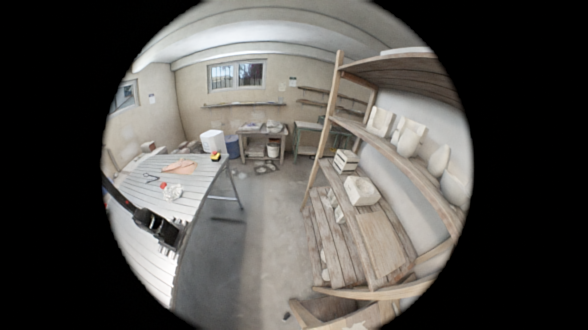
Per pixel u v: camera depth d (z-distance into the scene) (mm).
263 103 2003
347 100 2178
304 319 222
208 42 911
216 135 1668
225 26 511
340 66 488
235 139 2235
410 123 300
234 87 1935
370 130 540
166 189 473
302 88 1957
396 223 434
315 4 329
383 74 329
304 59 1634
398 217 468
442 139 209
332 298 509
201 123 2232
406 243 317
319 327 128
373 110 487
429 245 195
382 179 654
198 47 950
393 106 504
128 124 608
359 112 2201
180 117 2009
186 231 359
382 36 455
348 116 2425
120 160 536
